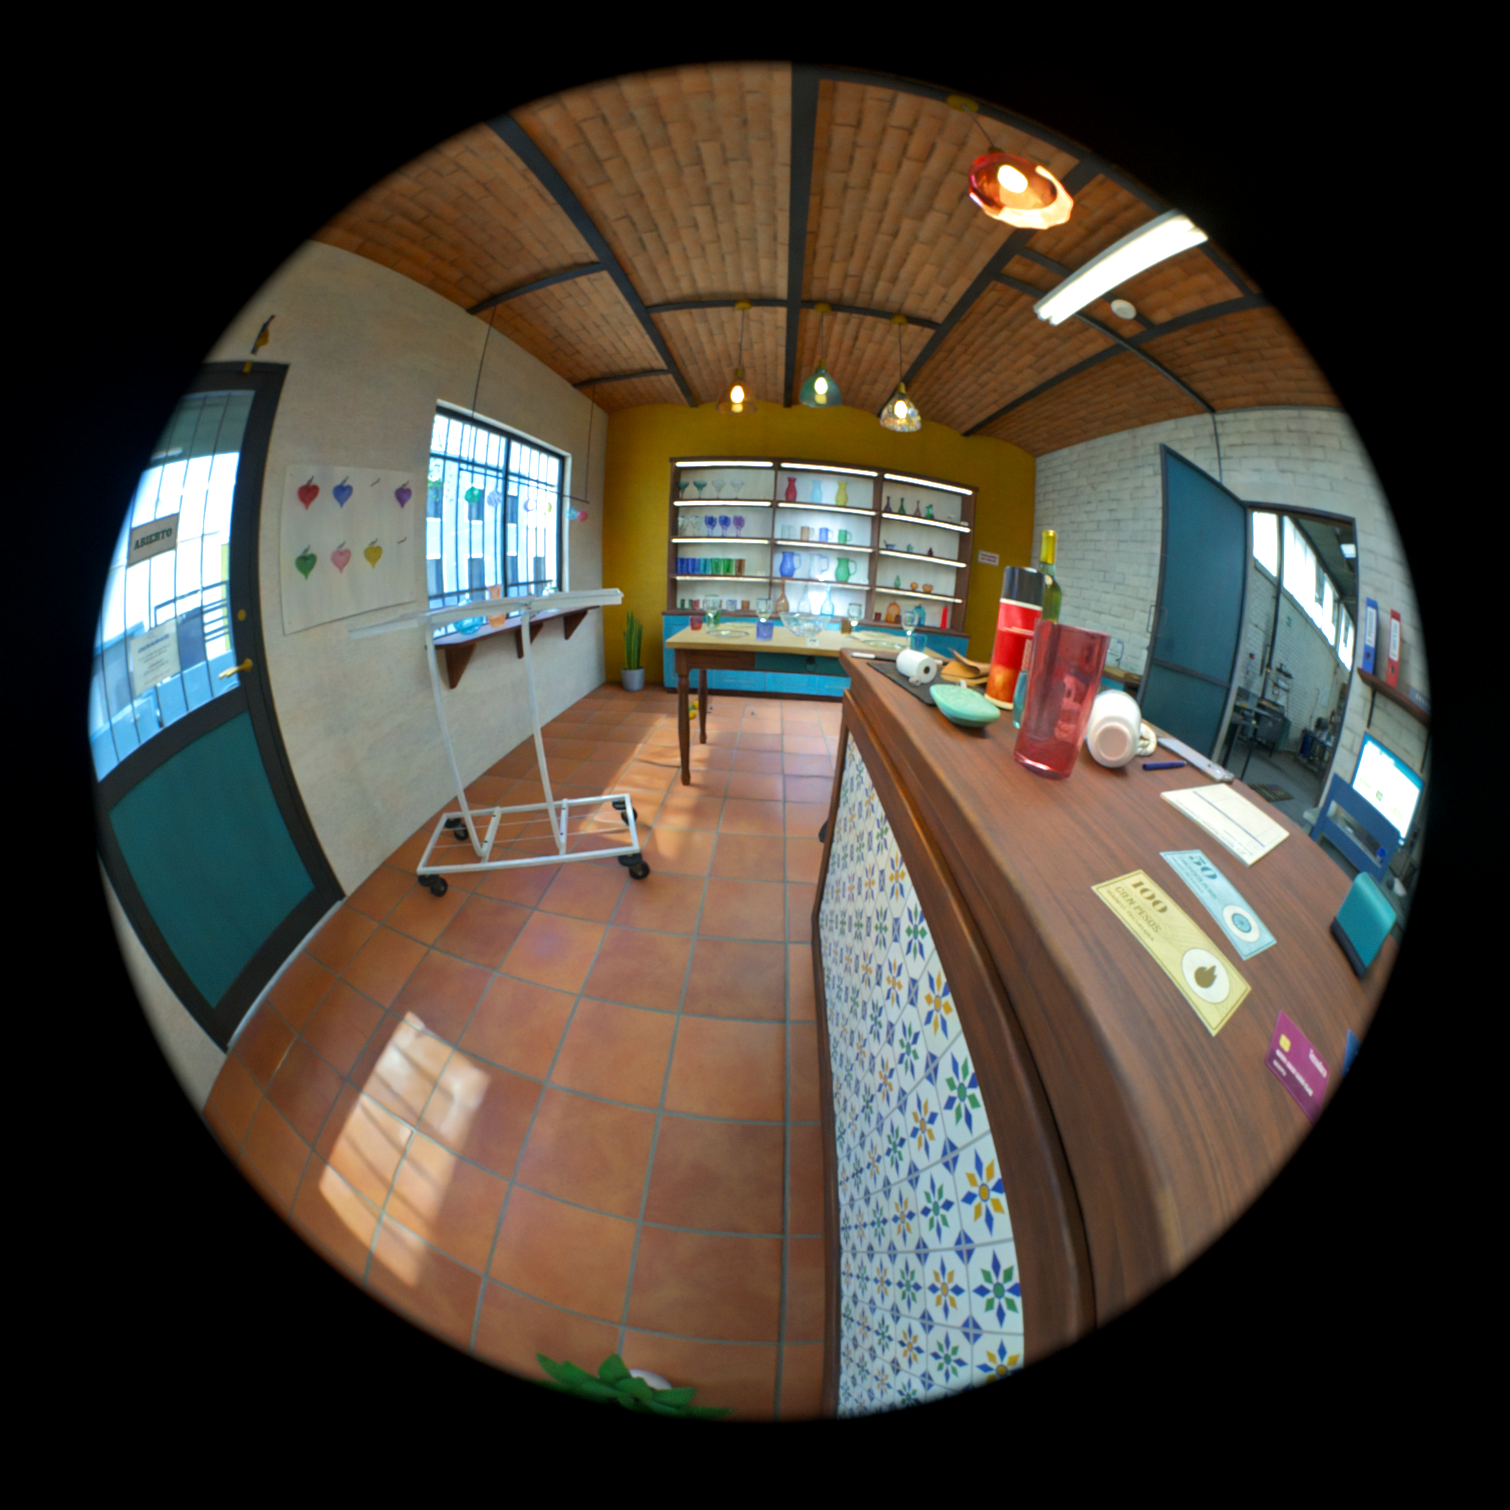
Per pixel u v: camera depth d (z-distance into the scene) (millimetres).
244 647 540
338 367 460
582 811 1866
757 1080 798
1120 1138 62
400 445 1015
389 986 787
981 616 3619
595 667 3752
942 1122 242
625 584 3661
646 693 3673
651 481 3273
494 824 1431
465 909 1181
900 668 657
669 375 2328
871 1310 134
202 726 378
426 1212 233
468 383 1248
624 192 467
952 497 3184
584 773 2218
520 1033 814
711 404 2965
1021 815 274
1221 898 151
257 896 570
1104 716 350
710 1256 359
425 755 1612
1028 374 1574
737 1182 541
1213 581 1060
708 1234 413
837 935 842
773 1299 257
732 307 1497
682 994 1035
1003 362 1576
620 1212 431
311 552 747
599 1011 938
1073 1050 117
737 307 1401
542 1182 450
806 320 1572
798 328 1653
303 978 623
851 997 647
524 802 1885
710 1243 391
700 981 1082
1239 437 638
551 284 963
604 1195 463
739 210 668
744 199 595
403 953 921
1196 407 839
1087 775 342
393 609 1287
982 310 1106
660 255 953
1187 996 101
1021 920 190
